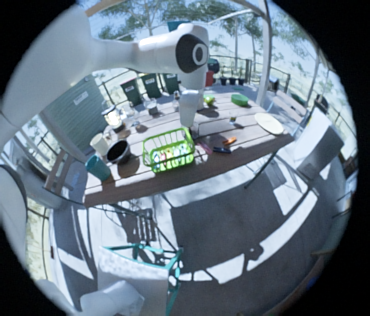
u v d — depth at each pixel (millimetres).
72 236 807
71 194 1287
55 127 517
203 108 562
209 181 1059
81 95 1279
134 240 812
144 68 165
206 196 973
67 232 837
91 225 929
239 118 470
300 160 712
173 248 734
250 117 464
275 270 285
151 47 113
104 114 475
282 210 638
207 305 287
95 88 1615
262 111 491
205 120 496
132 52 126
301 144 726
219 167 331
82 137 1693
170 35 92
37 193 575
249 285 313
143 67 162
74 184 1413
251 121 443
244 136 390
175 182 331
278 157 998
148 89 2510
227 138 400
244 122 445
